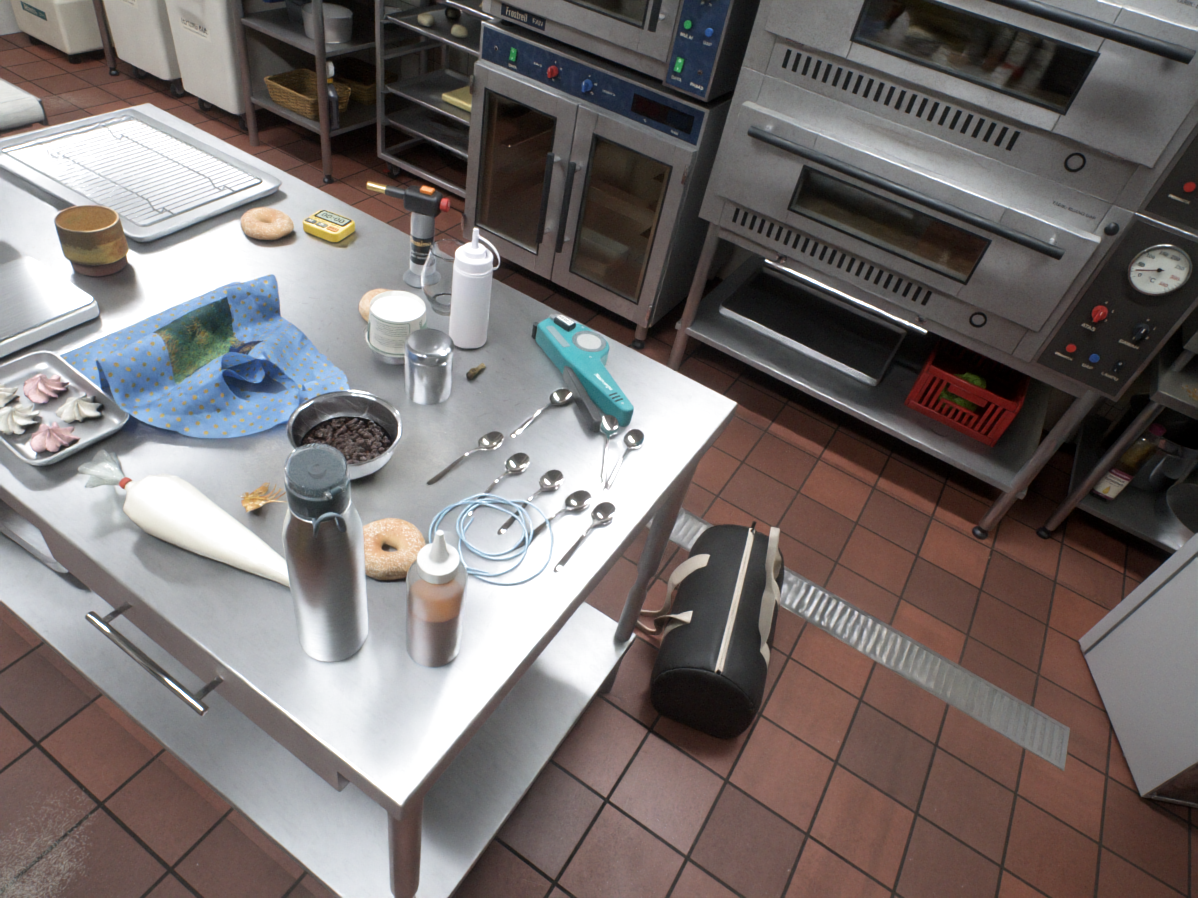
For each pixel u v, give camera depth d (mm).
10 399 968
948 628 2148
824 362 2576
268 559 844
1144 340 1872
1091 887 1683
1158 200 1711
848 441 2681
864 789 1760
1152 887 1705
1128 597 2023
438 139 3271
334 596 719
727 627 1719
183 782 1523
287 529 674
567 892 1500
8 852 1385
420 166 3638
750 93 2065
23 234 1235
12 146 1388
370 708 769
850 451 2643
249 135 3470
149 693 1411
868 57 1831
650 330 2968
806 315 2764
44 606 1496
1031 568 2380
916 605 2190
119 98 3622
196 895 1389
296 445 927
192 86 3510
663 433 1151
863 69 1890
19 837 1405
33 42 3895
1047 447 2169
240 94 3422
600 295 2749
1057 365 2010
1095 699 2057
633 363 1265
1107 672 2041
